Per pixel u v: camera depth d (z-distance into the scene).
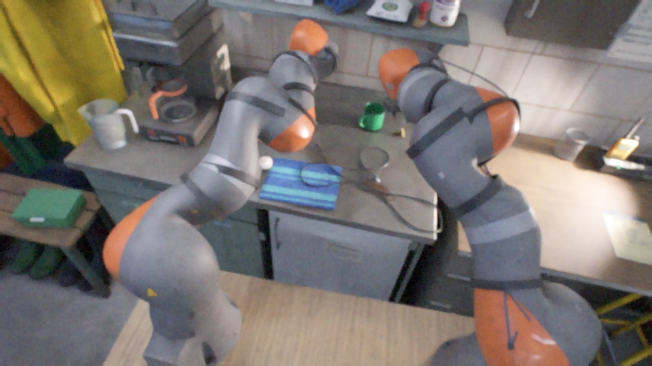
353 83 1.574
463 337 0.967
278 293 1.126
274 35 1.496
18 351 1.668
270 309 1.090
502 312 0.664
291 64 0.998
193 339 0.883
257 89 0.853
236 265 1.655
